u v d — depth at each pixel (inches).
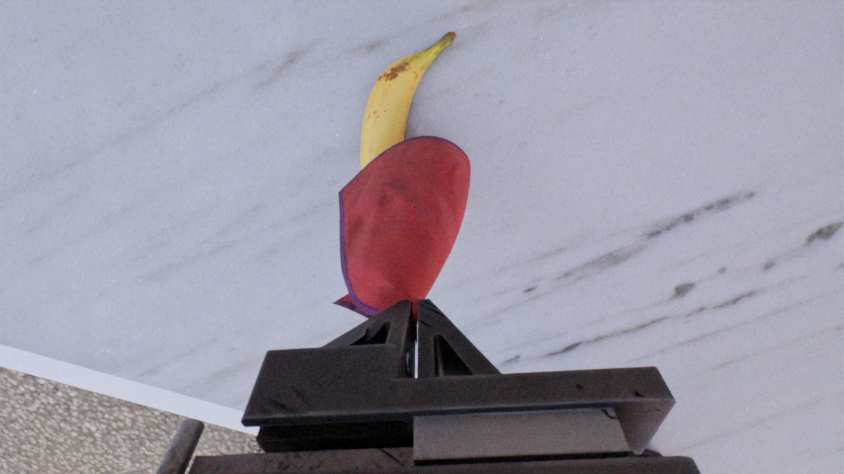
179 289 13.32
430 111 11.45
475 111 11.46
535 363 14.52
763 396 15.16
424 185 7.90
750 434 15.81
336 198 12.30
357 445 3.33
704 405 15.28
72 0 10.39
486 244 12.89
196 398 14.90
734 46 10.94
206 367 14.42
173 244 12.77
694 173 12.16
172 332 13.90
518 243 12.89
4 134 11.54
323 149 11.78
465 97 11.33
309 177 12.07
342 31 10.71
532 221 12.63
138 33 10.67
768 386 15.00
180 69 10.99
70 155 11.76
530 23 10.69
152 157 11.81
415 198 7.43
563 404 2.91
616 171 12.11
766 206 12.54
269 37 10.74
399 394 3.06
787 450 16.13
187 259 12.95
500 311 13.75
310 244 12.82
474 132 11.66
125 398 15.01
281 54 10.89
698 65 11.10
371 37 10.77
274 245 12.82
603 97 11.37
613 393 2.93
